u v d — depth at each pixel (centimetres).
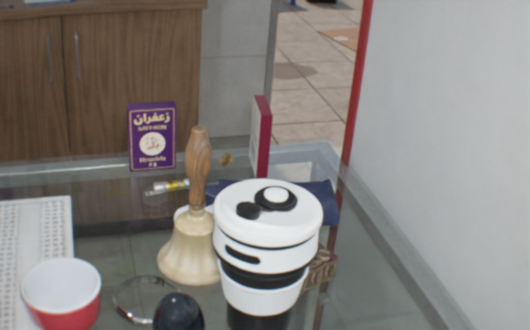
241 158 86.3
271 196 50.0
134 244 206.9
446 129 62.6
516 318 52.5
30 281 51.3
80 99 176.0
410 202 71.4
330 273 62.2
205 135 55.8
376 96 77.6
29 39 161.6
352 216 88.0
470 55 57.0
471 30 56.3
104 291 184.6
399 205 74.1
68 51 167.3
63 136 180.3
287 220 48.0
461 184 60.7
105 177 81.3
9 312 53.3
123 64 174.8
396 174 74.2
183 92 185.4
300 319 107.6
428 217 67.6
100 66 172.8
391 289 77.6
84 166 81.9
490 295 56.6
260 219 47.4
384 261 79.1
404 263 67.3
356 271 88.0
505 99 52.5
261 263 47.7
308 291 104.4
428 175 66.9
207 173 57.5
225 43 217.4
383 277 79.6
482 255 57.8
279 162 88.6
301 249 48.4
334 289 96.8
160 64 178.4
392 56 72.4
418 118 68.0
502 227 54.4
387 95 74.7
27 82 167.9
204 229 59.8
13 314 53.2
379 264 80.6
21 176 77.2
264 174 79.2
